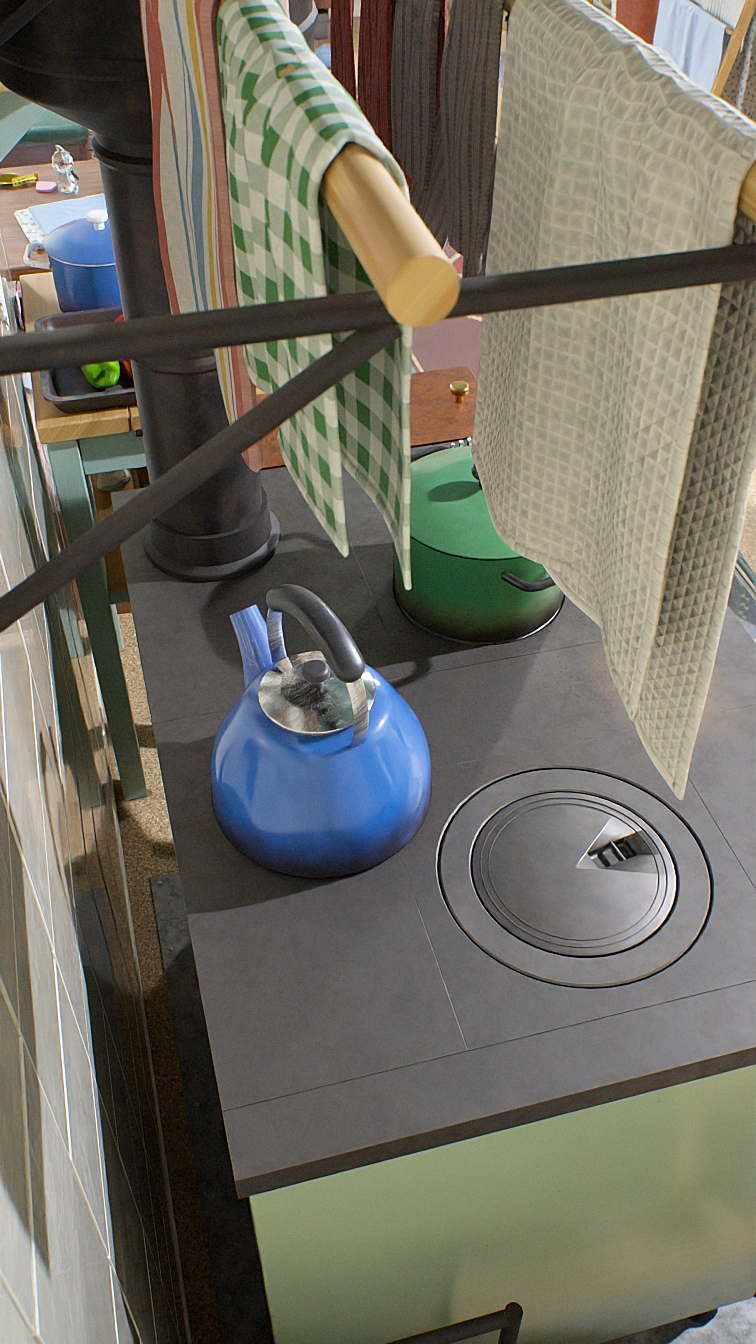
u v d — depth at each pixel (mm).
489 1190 1016
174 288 782
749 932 992
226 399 705
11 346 351
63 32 897
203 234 648
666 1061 909
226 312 363
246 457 701
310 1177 871
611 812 1085
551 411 569
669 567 549
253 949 981
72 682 1574
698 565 527
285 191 428
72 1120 763
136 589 1312
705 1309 1415
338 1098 888
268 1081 898
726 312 469
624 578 525
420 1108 883
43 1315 537
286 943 985
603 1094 904
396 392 495
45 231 2056
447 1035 925
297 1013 939
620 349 515
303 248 417
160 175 731
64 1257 627
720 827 1072
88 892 1210
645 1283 1292
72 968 929
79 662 1836
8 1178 519
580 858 1048
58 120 3453
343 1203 959
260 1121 876
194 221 657
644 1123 1006
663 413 459
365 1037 924
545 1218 1092
